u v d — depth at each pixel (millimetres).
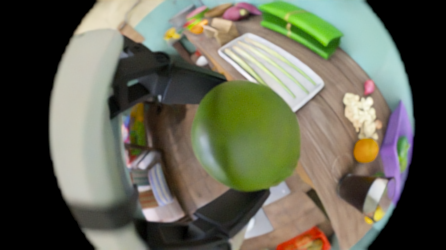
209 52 387
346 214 98
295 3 197
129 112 1632
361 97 150
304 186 677
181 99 68
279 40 289
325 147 178
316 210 618
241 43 314
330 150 171
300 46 255
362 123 136
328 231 443
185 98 69
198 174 1134
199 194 1066
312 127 200
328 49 184
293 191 773
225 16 394
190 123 1352
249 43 323
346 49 176
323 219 542
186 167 1212
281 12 192
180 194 1147
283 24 241
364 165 116
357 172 123
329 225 474
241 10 318
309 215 629
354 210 88
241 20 405
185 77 50
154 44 1054
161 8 643
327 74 207
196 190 1091
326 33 136
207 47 406
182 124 1401
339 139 167
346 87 177
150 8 546
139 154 1254
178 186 1186
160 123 1605
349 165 140
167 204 1108
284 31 263
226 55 340
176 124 1445
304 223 615
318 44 188
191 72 50
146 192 1087
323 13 142
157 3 539
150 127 1709
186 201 1094
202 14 632
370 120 110
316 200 459
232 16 356
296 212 693
